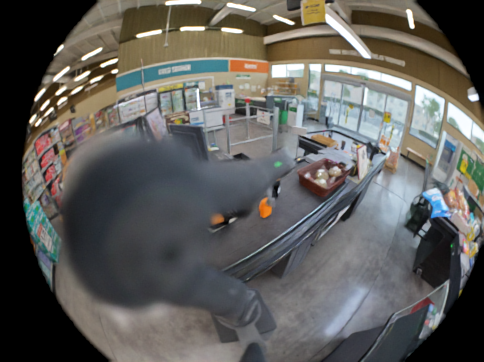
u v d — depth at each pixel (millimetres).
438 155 2382
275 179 274
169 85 5581
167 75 5238
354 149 1666
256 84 8324
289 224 788
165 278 51
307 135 2114
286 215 844
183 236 62
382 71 3379
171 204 53
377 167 1422
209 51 5805
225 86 6735
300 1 609
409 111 3142
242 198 161
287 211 870
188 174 63
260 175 210
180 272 62
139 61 4004
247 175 173
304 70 6330
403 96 3049
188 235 65
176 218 57
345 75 4808
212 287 131
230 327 352
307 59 5874
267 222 803
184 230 62
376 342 208
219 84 7075
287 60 6816
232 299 204
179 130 884
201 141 838
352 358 236
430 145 2759
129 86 4303
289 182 1114
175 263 58
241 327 352
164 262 51
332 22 837
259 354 132
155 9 2635
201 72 6156
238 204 157
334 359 347
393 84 3293
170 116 2134
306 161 1405
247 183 167
